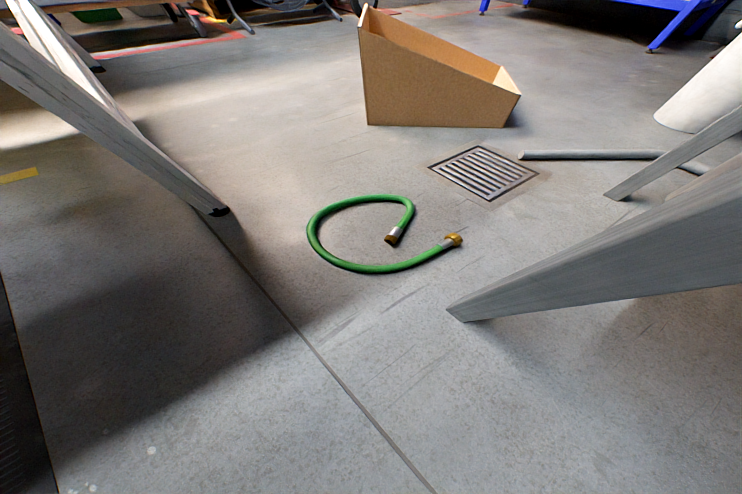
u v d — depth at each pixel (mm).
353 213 479
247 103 730
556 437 281
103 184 510
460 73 533
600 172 573
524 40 1153
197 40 1047
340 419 286
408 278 397
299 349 330
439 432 281
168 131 632
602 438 282
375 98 594
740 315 373
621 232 98
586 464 268
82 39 1021
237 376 310
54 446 266
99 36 1048
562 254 140
